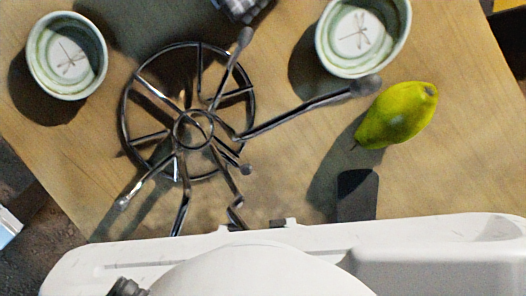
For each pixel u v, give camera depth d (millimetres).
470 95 591
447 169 621
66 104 612
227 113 607
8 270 1590
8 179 1479
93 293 195
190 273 132
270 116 606
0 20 582
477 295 159
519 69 1322
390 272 162
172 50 584
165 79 596
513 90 589
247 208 650
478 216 207
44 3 574
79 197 655
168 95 603
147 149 627
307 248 204
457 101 593
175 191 646
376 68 562
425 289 162
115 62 592
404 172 625
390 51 560
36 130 626
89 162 637
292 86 593
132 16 574
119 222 665
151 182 643
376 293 166
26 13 578
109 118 616
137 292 141
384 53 564
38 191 845
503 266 155
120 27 578
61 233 1535
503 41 1208
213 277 123
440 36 570
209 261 135
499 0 1002
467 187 629
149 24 576
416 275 161
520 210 637
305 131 611
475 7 561
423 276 160
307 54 580
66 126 622
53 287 208
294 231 227
